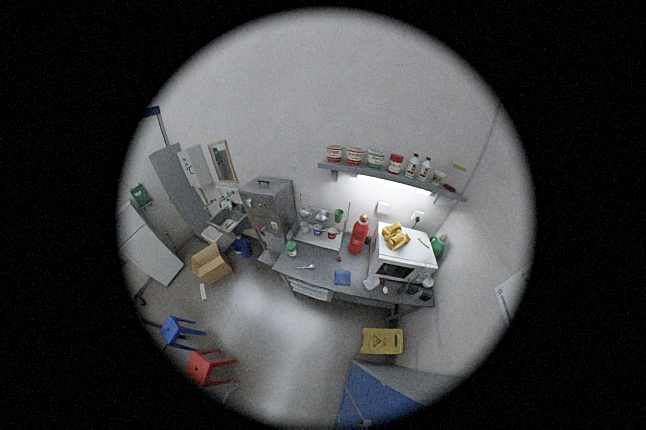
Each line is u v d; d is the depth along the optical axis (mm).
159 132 921
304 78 544
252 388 611
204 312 1110
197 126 898
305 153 894
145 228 848
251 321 1189
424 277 751
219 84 589
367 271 949
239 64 482
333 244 1145
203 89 610
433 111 468
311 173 991
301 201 1207
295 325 1232
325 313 1366
